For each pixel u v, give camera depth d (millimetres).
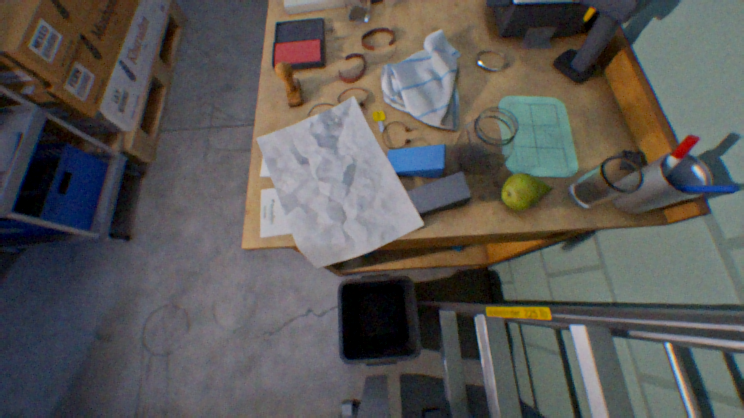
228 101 1623
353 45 586
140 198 1430
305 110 533
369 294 1238
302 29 601
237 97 1631
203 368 1161
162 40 1631
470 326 1189
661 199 385
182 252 1329
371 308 1218
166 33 1796
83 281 1295
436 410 1069
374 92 543
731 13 357
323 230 451
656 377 494
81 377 1159
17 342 1211
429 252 1098
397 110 527
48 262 1329
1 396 1141
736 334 244
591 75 544
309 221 457
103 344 1201
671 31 433
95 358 1183
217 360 1170
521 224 447
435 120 500
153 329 1217
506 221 450
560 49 568
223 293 1261
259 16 1854
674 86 435
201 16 1872
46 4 1033
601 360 390
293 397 1118
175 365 1167
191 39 1801
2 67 986
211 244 1339
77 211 1165
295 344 1183
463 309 757
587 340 392
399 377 1132
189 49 1772
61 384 1152
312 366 1154
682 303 443
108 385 1147
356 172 485
